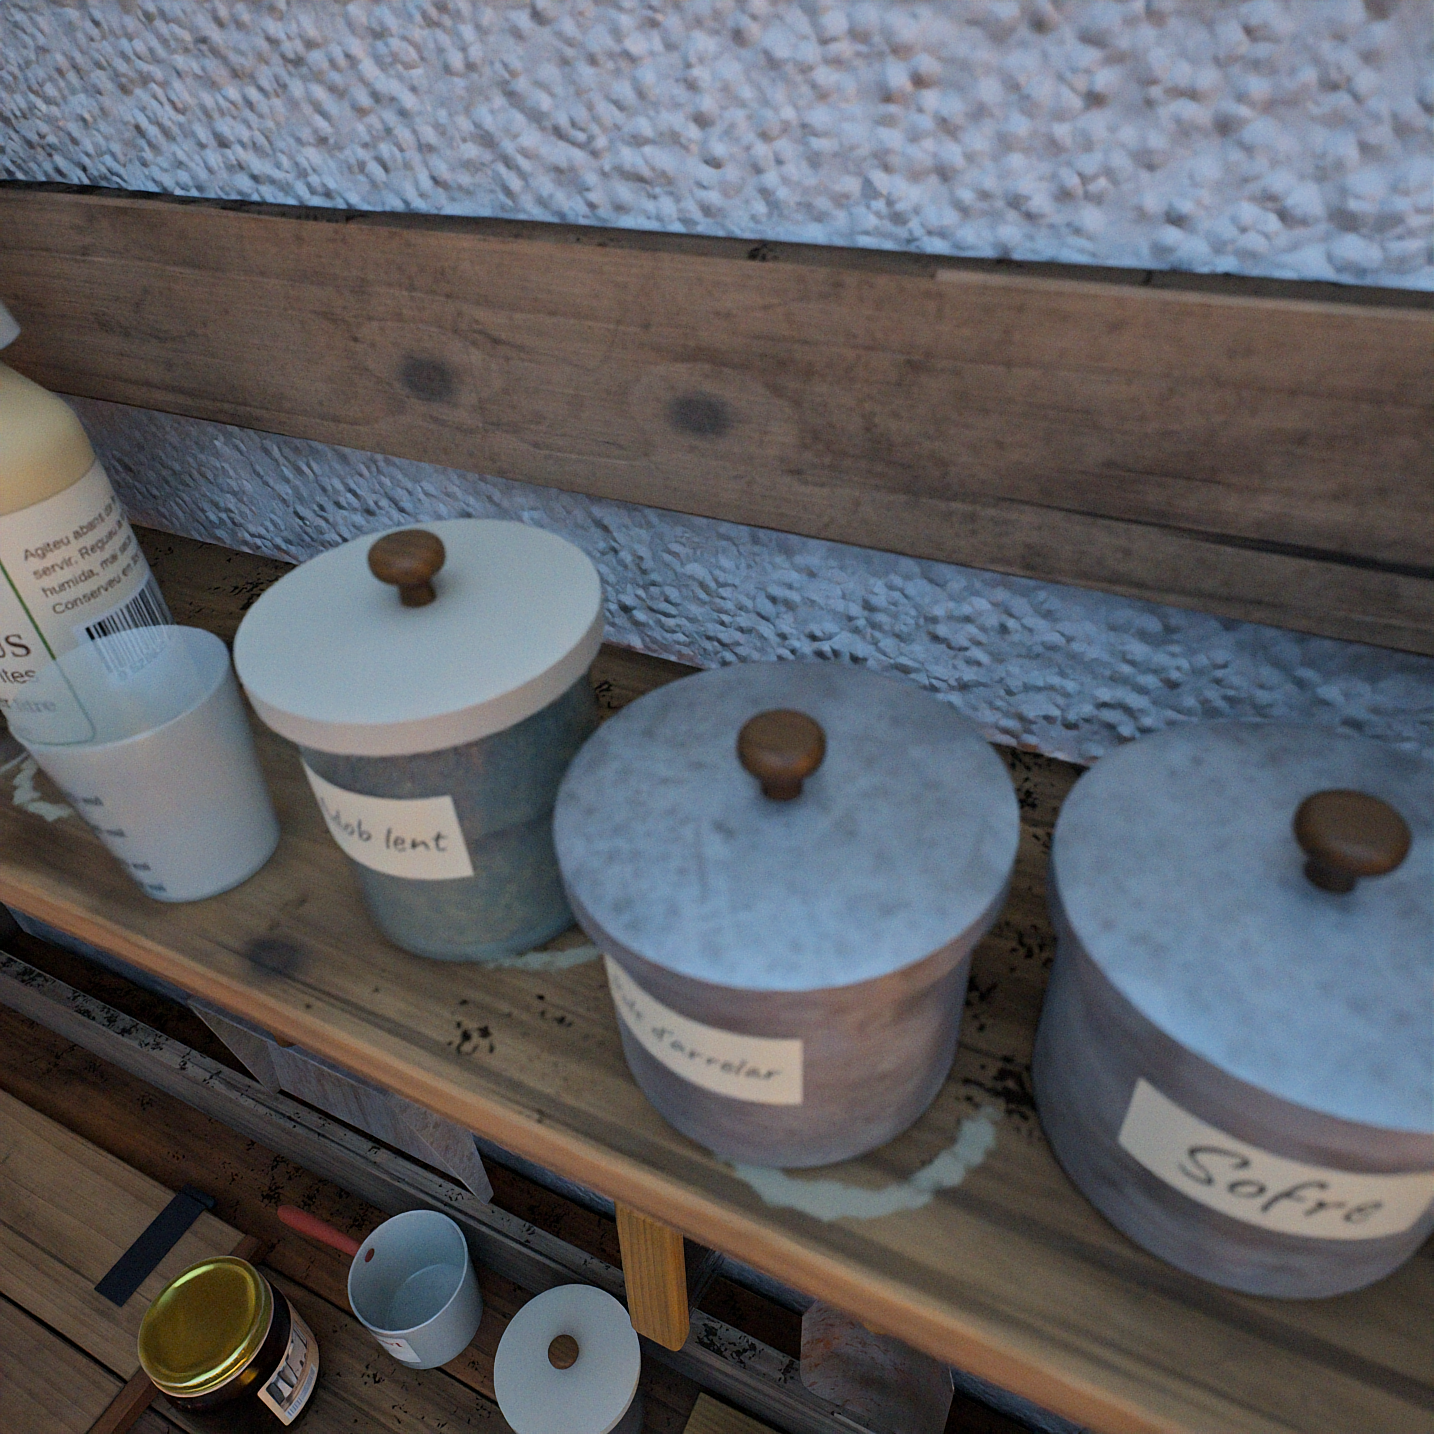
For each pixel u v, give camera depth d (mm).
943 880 194
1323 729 222
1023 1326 208
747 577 368
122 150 380
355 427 368
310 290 339
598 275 288
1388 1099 157
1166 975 176
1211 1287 211
